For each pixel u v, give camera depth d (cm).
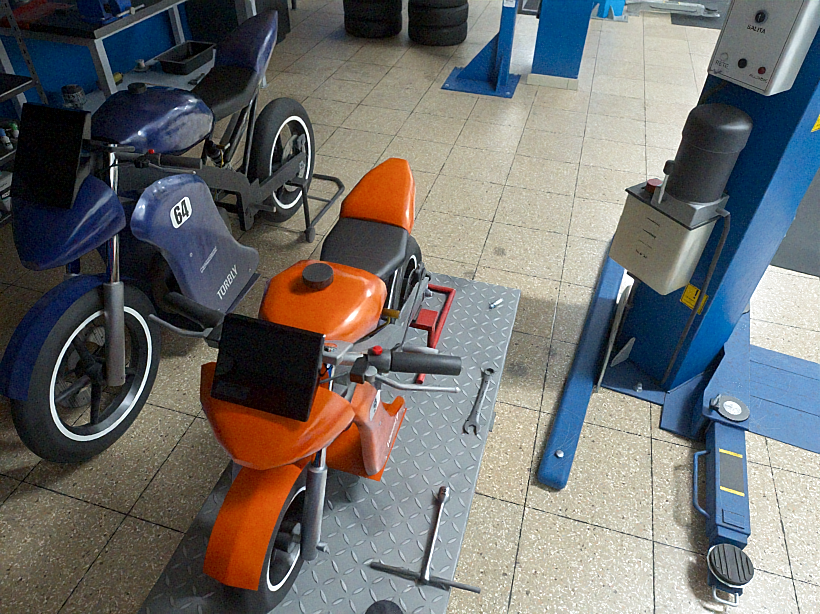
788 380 226.3
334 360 88.6
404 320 134.6
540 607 165.4
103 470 195.0
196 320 98.7
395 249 119.0
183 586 109.7
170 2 319.7
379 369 90.9
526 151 372.7
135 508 185.1
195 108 191.1
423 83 453.9
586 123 406.0
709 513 180.6
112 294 175.8
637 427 213.0
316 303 96.2
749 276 197.0
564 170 355.3
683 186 166.5
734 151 156.1
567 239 300.9
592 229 308.2
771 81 144.2
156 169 180.6
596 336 239.4
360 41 524.5
